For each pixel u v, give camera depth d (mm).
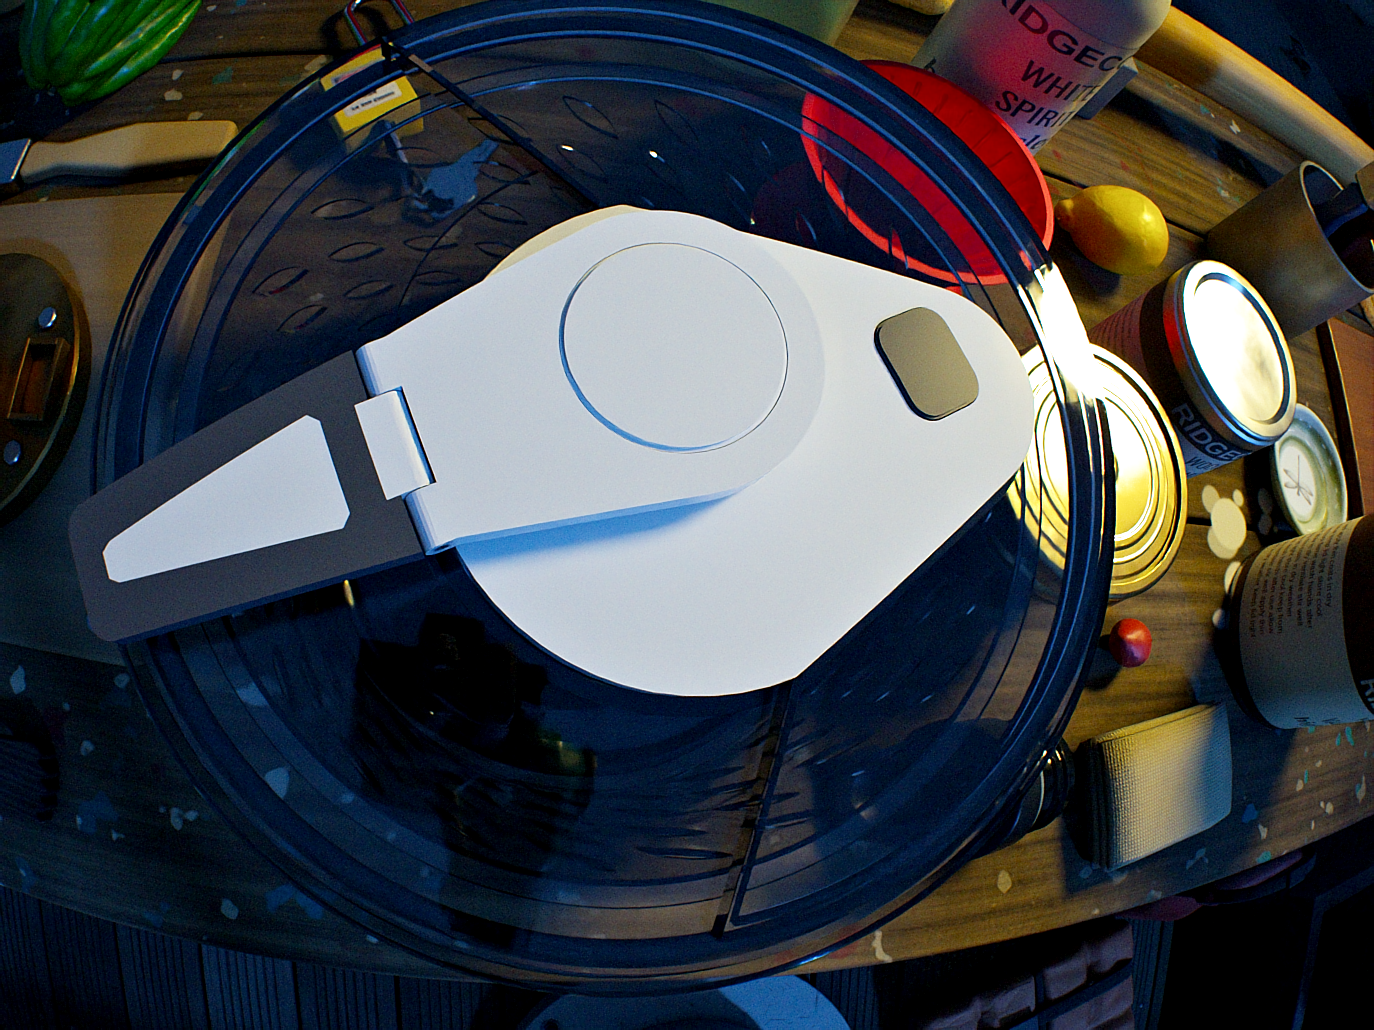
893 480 168
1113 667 353
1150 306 311
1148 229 368
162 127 292
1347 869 1497
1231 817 353
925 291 182
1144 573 274
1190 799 323
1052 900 318
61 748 236
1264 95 412
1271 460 398
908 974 1074
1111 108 465
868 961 293
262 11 331
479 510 138
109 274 267
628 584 150
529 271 150
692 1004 953
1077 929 1154
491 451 141
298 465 132
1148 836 312
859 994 1051
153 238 275
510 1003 941
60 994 747
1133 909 996
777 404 156
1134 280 421
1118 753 320
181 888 238
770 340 158
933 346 178
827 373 170
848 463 167
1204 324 294
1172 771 323
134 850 236
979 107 313
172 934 231
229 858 247
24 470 227
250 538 127
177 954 834
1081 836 329
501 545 146
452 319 145
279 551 128
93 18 236
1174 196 458
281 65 326
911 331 177
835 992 1045
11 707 233
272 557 127
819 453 165
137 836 238
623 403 148
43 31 230
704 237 161
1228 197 481
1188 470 329
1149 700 355
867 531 164
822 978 1047
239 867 247
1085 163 437
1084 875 325
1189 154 480
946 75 330
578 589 148
